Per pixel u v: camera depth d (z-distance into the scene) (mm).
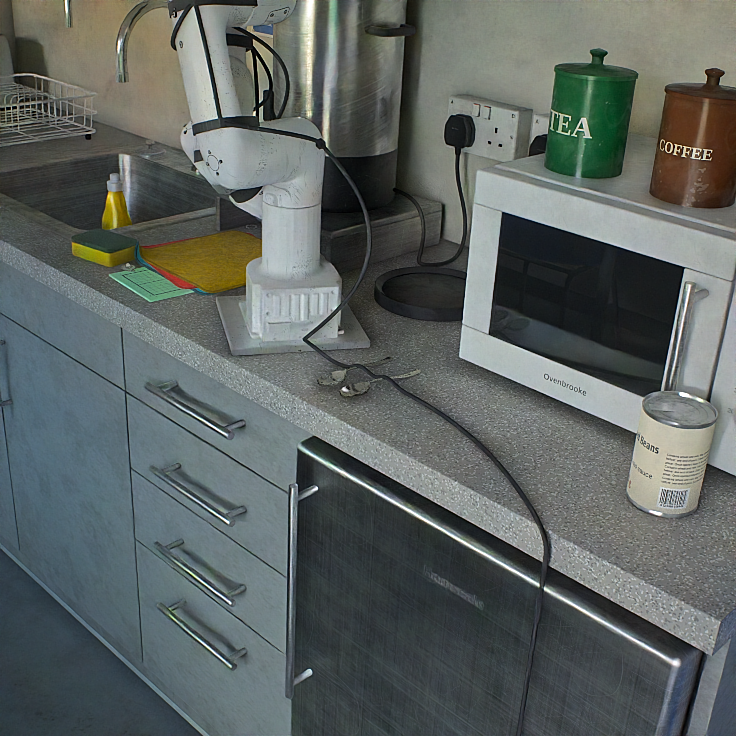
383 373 1320
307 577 1341
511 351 1273
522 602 1067
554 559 1018
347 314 1465
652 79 1466
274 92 1677
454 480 1090
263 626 1535
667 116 1112
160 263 1625
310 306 1359
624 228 1109
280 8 1280
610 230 1122
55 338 1763
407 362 1354
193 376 1478
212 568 1596
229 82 1216
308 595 1351
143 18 2301
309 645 1384
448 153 1777
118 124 2496
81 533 1915
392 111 1672
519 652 1092
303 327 1370
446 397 1266
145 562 1757
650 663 967
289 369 1316
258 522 1463
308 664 1400
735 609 918
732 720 1052
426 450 1145
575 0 1518
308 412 1239
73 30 2523
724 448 1096
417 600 1191
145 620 1823
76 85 2584
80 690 2021
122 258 1633
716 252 1040
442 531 1127
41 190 2170
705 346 1079
